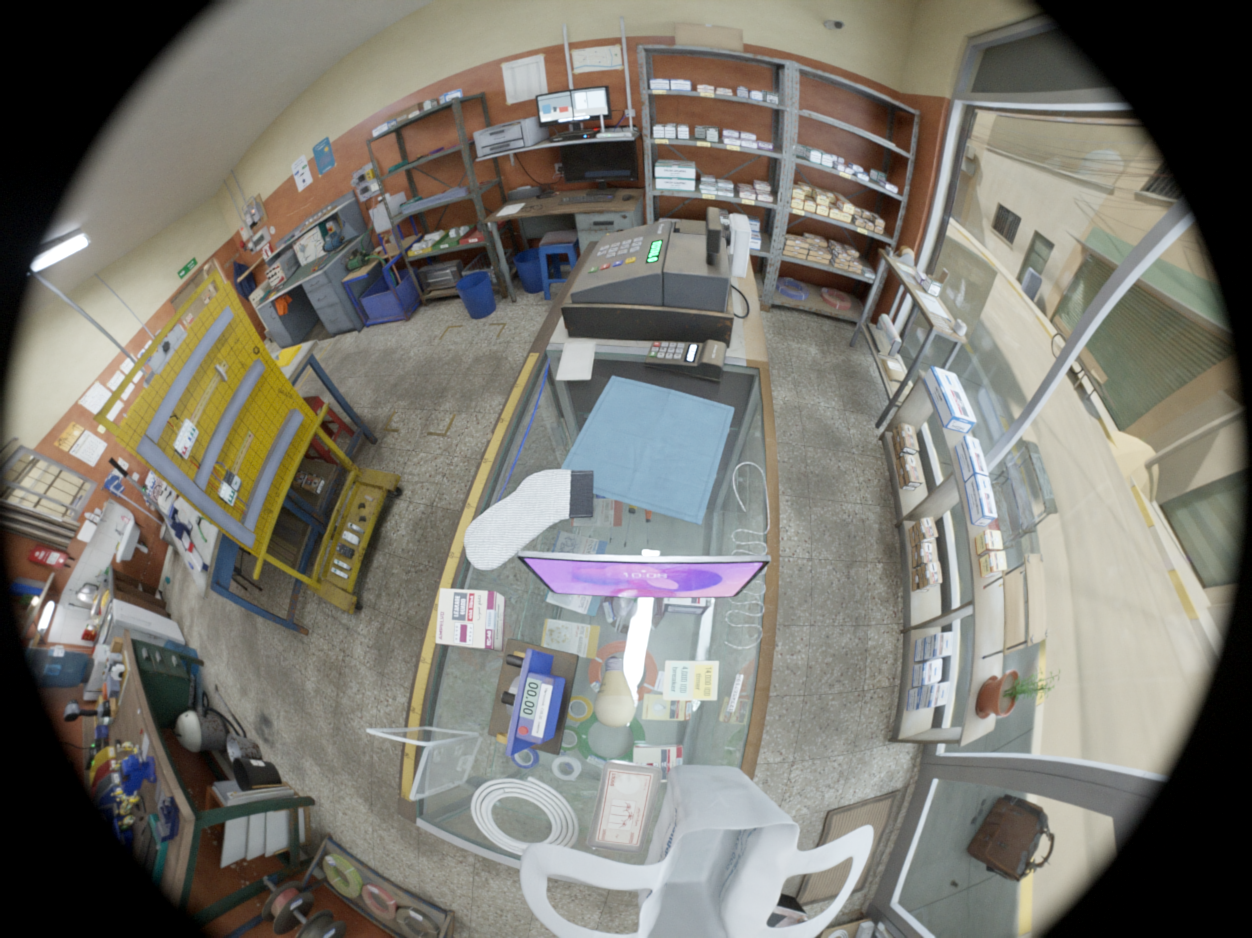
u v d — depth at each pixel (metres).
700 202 2.078
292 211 1.824
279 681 1.150
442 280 2.560
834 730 1.067
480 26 0.696
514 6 0.586
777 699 1.187
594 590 0.537
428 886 0.587
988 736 0.716
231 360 0.679
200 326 0.456
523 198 2.112
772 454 0.687
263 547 0.947
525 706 0.376
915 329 2.325
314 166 1.439
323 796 0.785
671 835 0.281
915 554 1.300
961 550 1.372
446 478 1.806
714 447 0.700
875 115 0.945
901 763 0.870
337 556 1.429
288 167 1.280
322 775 0.876
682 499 0.649
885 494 1.598
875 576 1.394
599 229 1.981
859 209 1.537
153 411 0.313
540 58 1.073
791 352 2.139
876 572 1.403
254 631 1.292
